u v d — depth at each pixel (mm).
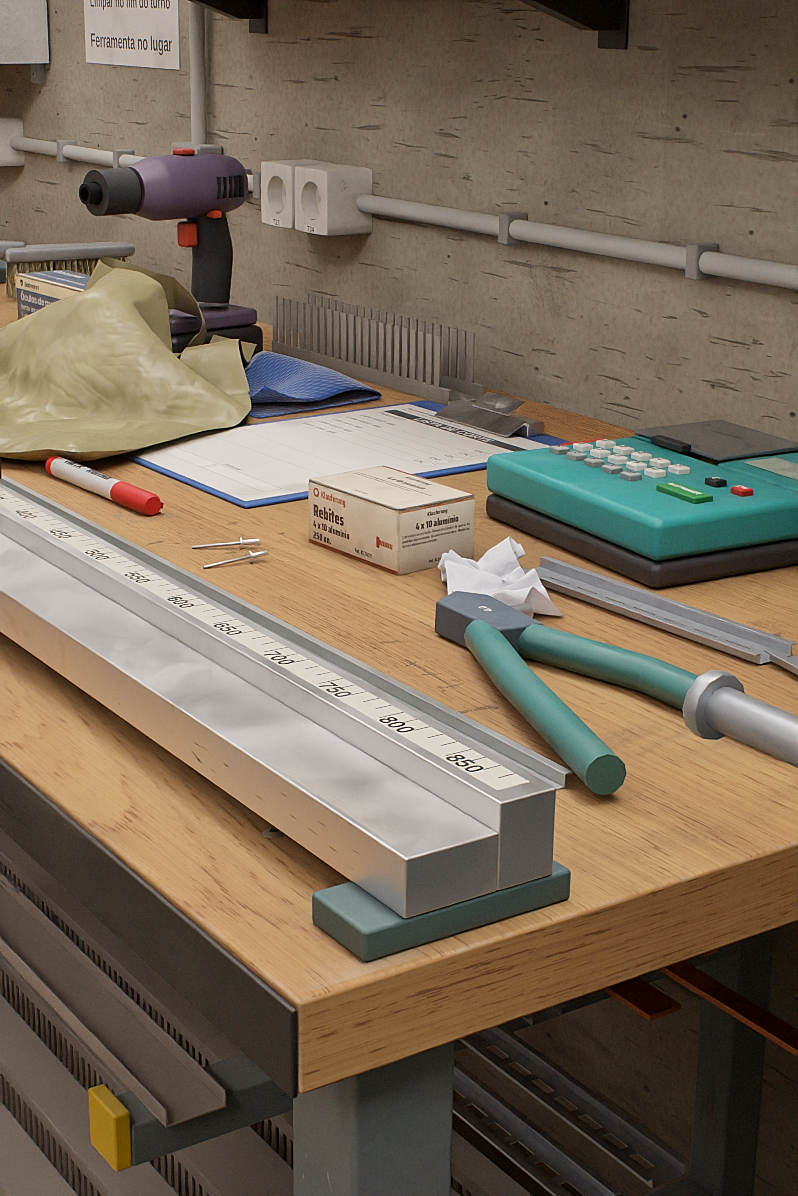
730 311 1504
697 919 792
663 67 1523
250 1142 1522
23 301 2071
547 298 1698
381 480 1238
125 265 1771
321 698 830
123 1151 1194
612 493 1205
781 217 1441
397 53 1832
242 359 1748
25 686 987
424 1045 722
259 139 2080
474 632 1023
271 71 2035
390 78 1849
